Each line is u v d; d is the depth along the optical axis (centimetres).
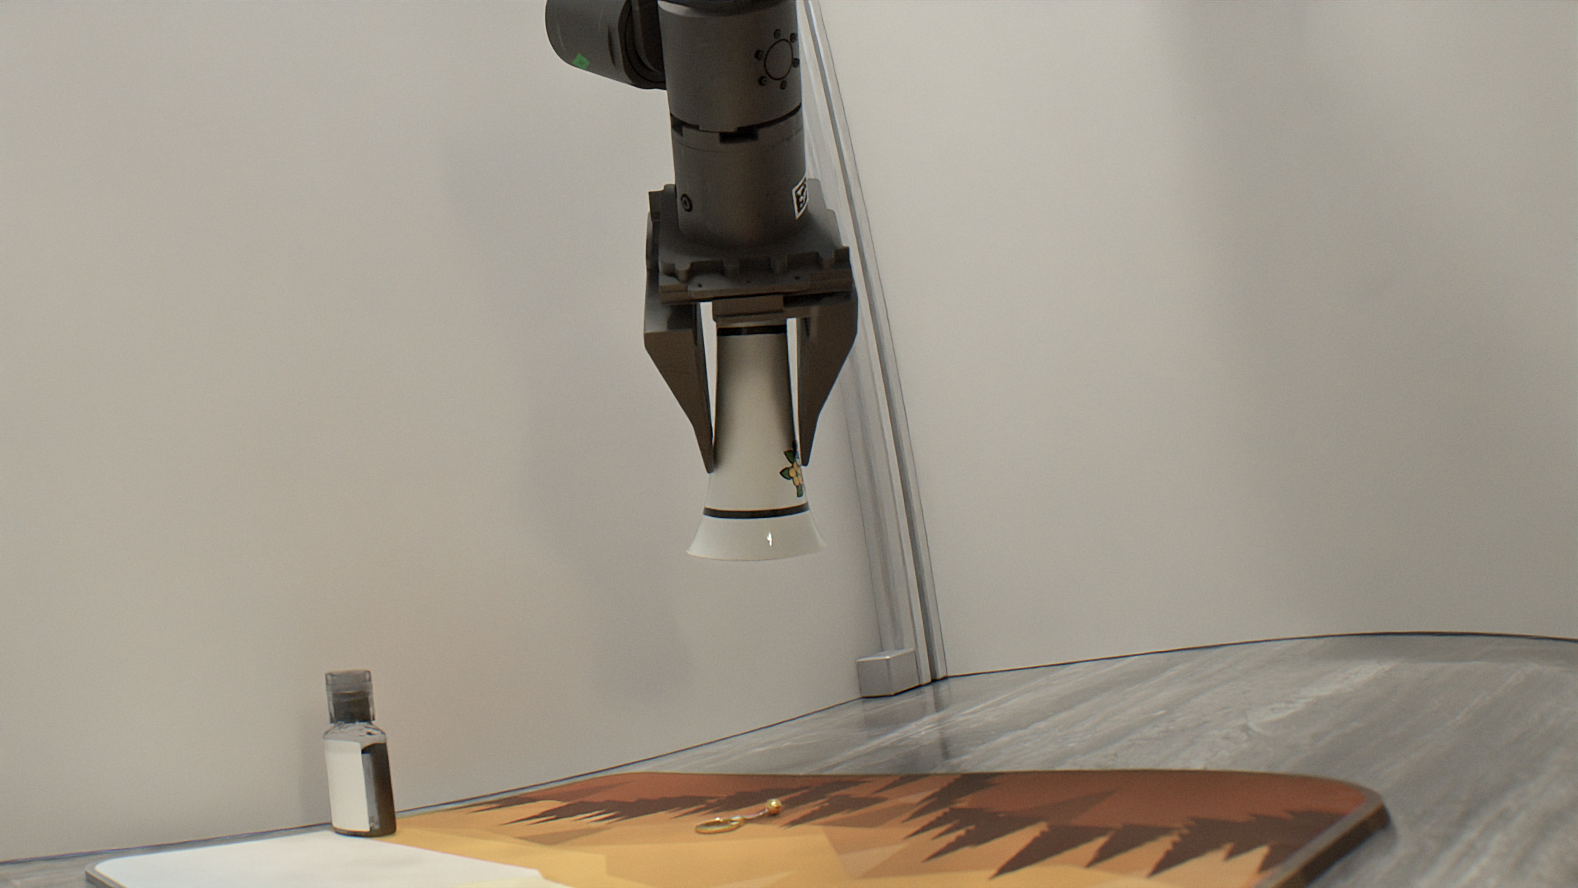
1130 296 67.4
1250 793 30.7
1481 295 50.7
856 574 74.6
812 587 72.1
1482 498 49.1
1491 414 49.4
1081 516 66.6
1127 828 29.7
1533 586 47.2
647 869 35.0
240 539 54.3
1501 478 48.7
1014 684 61.6
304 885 36.6
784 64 50.0
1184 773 33.9
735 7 49.4
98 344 54.8
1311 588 54.2
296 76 67.5
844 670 70.5
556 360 69.0
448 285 67.2
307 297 62.1
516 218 71.9
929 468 76.7
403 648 56.1
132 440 53.6
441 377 64.4
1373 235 55.6
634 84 55.8
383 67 71.2
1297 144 60.3
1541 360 48.3
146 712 47.9
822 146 86.7
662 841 38.7
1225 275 62.5
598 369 70.4
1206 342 62.6
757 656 67.4
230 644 51.6
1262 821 28.4
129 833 44.8
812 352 50.2
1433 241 53.0
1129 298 67.4
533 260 71.2
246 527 54.7
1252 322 60.5
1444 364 51.4
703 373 52.8
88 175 58.2
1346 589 52.9
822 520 75.0
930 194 81.6
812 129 87.8
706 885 32.0
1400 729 36.0
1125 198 69.1
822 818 38.2
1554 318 48.2
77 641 47.8
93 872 38.8
